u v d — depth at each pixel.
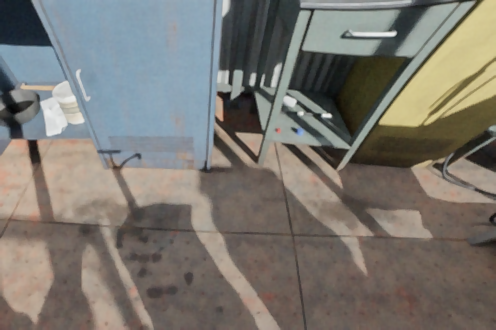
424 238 1.132
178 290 0.996
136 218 1.184
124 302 0.963
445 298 0.970
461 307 0.951
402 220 1.193
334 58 1.389
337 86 1.552
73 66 0.844
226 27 1.299
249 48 1.390
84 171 1.351
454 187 1.326
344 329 0.903
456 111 1.068
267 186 1.302
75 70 0.858
